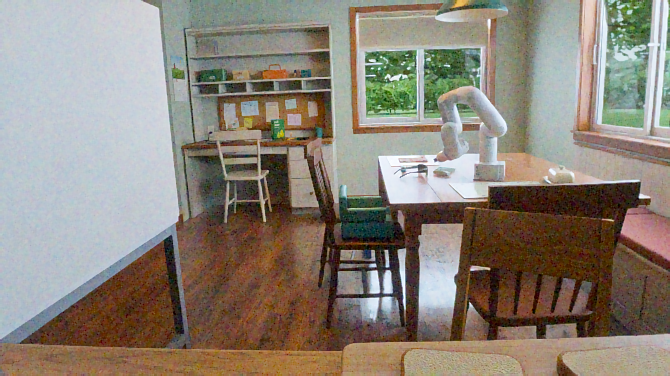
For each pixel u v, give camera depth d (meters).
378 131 4.715
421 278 2.790
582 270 1.071
